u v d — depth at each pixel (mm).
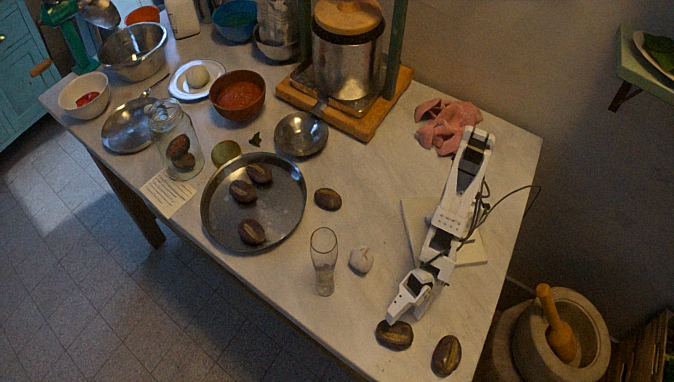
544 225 1133
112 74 1108
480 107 1022
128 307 1532
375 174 858
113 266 1649
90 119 980
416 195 821
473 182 540
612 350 1200
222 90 965
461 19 899
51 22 946
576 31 747
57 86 1082
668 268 920
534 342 975
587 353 1004
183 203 804
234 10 1233
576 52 773
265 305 1326
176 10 1145
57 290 1564
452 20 915
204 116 979
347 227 769
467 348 620
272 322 1509
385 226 771
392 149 907
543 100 894
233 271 717
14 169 2018
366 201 810
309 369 1399
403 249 738
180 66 1123
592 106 821
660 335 937
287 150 868
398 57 869
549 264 1219
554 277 1240
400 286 600
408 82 1033
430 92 1043
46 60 997
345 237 755
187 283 1608
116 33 1101
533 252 1233
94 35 2189
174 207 797
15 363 1342
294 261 722
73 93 987
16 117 1926
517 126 986
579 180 961
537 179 1048
